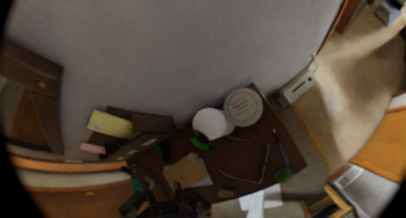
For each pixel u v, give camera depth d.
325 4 0.206
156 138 0.265
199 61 0.200
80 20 0.056
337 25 0.768
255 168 0.273
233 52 0.223
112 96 0.156
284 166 0.238
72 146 0.183
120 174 1.028
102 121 0.171
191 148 0.382
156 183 0.387
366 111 0.470
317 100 0.816
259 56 0.285
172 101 0.266
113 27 0.086
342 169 0.423
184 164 0.362
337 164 0.495
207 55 0.197
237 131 0.338
